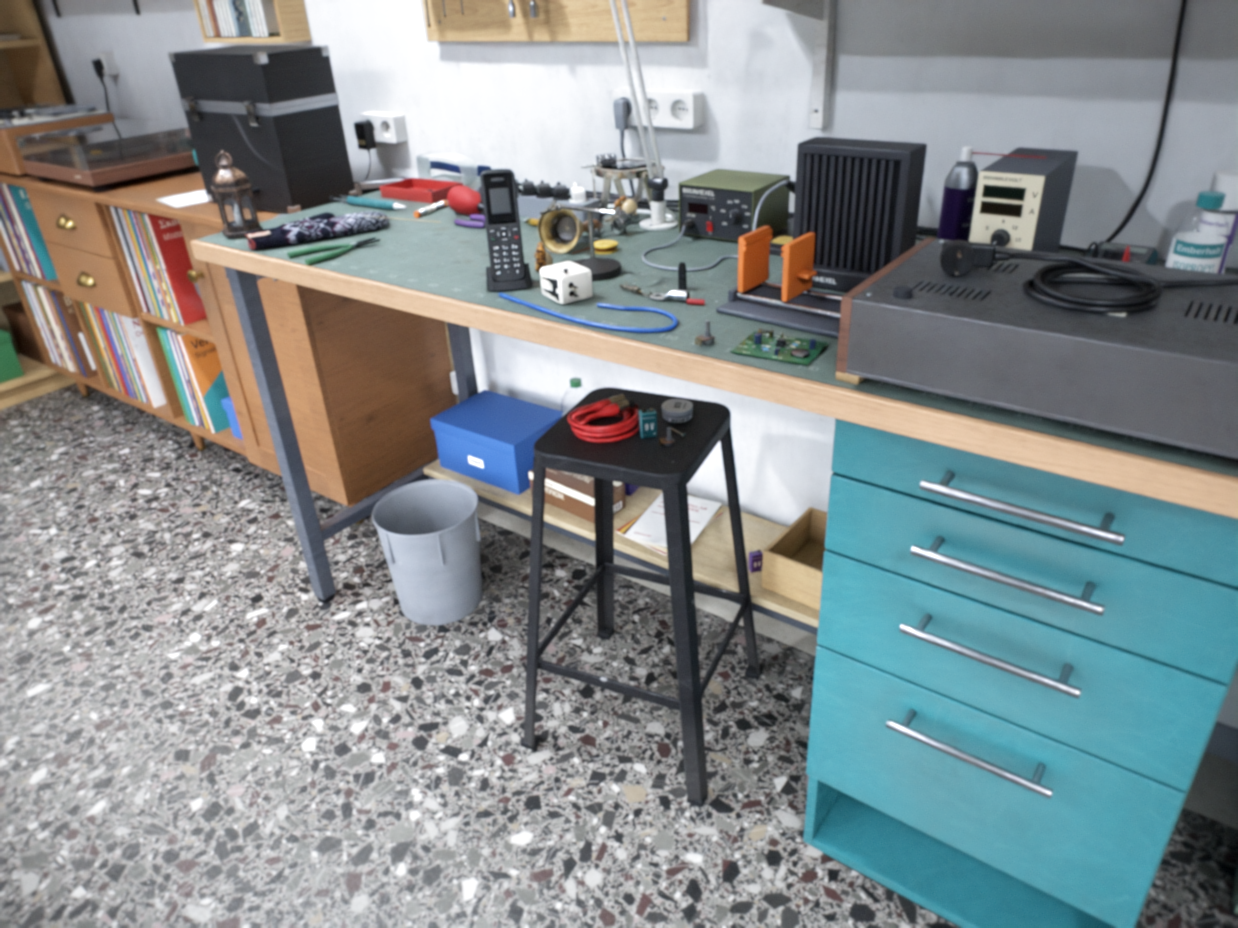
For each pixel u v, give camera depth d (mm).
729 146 1708
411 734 1764
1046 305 887
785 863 1472
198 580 2260
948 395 915
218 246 1671
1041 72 1343
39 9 3070
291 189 2042
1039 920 1285
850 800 1483
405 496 2102
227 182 1664
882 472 1030
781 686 1831
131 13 2742
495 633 2022
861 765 1255
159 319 2563
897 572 1078
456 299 1330
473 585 2064
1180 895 1389
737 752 1683
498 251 1336
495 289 1346
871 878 1375
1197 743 937
